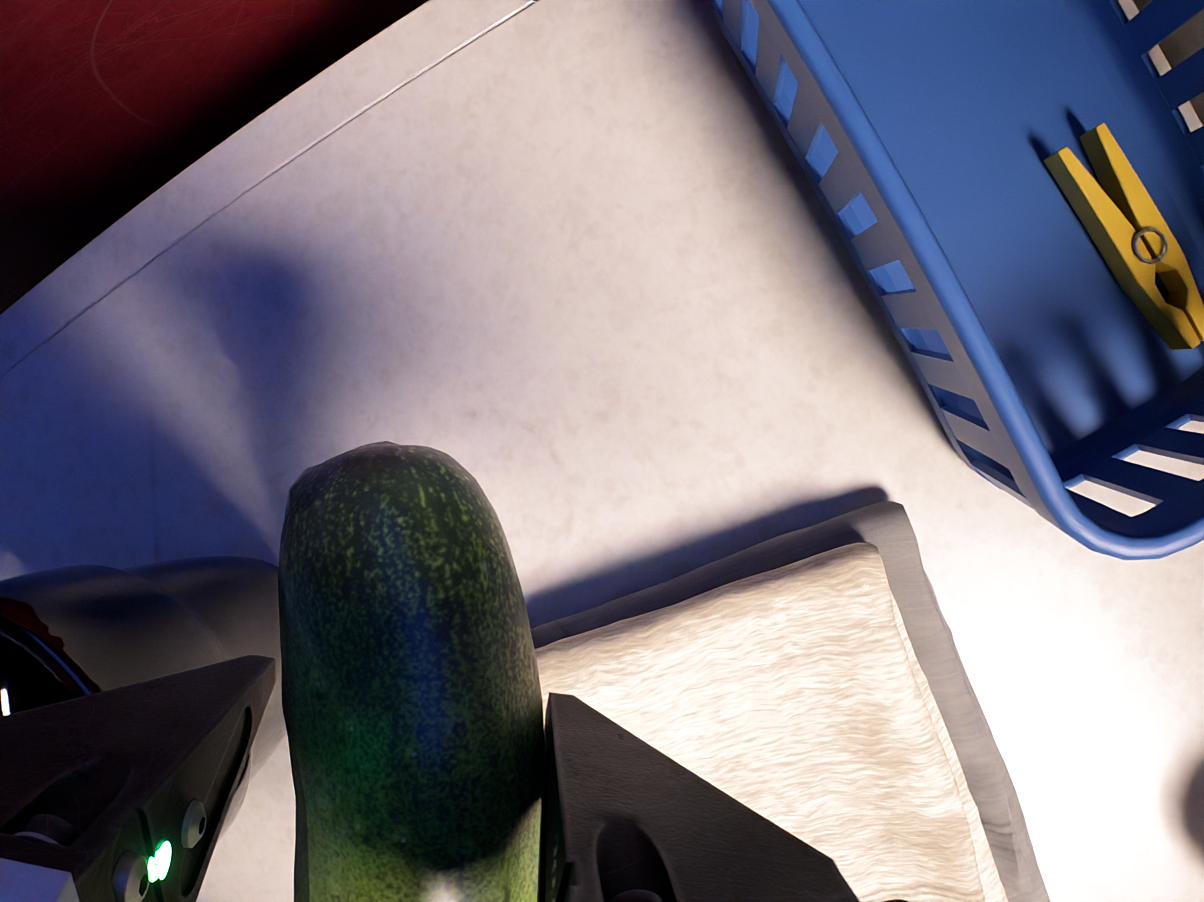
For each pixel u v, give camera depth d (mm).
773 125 215
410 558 111
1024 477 155
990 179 207
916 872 208
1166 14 173
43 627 138
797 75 159
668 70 216
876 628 197
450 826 107
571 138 221
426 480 118
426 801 106
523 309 227
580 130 220
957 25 204
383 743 106
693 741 213
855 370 219
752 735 212
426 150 226
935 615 208
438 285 229
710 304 221
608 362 226
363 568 110
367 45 225
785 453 223
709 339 222
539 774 121
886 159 146
